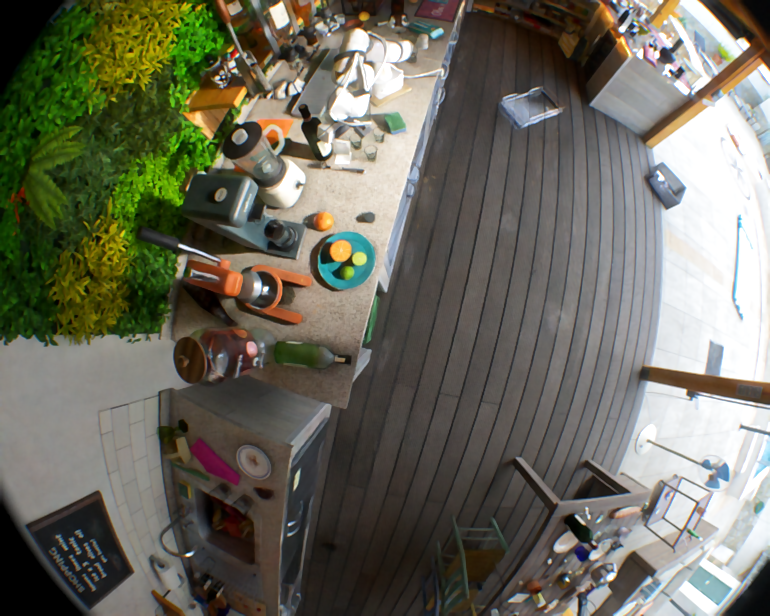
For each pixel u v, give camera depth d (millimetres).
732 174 2096
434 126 2006
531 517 1756
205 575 794
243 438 945
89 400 481
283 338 950
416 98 1031
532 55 2112
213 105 652
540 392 1848
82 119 248
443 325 1883
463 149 1989
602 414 1829
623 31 1170
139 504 623
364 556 1722
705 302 1909
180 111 608
